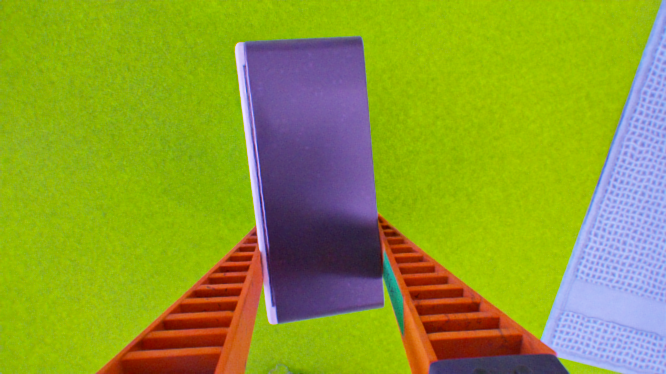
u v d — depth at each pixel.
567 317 0.339
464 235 0.326
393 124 0.310
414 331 0.119
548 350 0.107
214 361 0.110
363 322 0.329
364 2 0.297
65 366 0.315
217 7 0.290
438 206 0.321
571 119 0.320
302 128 0.165
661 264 0.339
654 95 0.320
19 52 0.284
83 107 0.292
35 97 0.289
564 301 0.337
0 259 0.301
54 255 0.304
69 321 0.311
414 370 0.122
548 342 0.341
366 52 0.302
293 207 0.169
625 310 0.342
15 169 0.294
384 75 0.305
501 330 0.115
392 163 0.314
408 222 0.321
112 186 0.301
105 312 0.312
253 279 0.151
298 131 0.165
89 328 0.313
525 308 0.338
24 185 0.296
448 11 0.303
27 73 0.286
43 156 0.294
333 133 0.167
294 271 0.172
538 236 0.331
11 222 0.298
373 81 0.305
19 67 0.286
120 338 0.315
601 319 0.342
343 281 0.175
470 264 0.329
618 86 0.320
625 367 0.349
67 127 0.293
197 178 0.304
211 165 0.304
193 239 0.310
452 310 0.131
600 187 0.327
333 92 0.165
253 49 0.160
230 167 0.305
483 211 0.324
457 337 0.113
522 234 0.329
